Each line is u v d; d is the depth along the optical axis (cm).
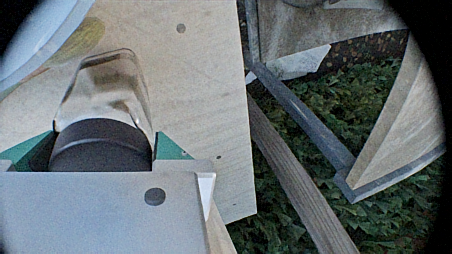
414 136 32.4
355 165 38.5
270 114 97.7
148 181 6.4
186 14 15.4
